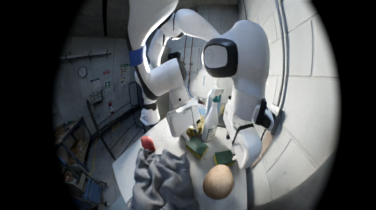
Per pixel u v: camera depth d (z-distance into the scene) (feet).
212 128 1.203
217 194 0.342
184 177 0.564
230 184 0.374
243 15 0.987
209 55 0.411
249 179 0.726
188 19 0.432
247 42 0.187
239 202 0.299
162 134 1.301
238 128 0.444
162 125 1.547
